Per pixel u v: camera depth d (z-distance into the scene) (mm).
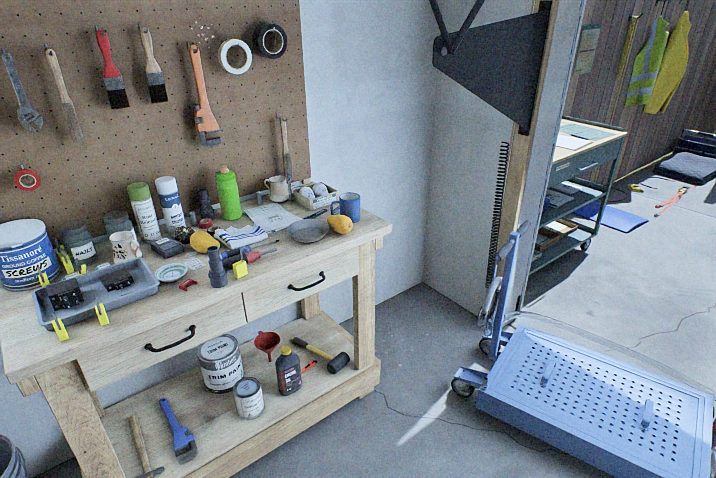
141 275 1393
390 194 2421
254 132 1767
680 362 2286
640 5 3328
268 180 1847
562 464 1808
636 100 3764
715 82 4990
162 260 1476
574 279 2933
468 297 2628
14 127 1300
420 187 2552
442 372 2241
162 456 1646
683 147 4743
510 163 2078
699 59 4443
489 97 1695
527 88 1822
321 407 1873
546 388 1919
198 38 1511
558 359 2066
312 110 1921
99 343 1159
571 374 1987
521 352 2108
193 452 1633
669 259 3135
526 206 2168
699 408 1817
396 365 2285
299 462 1825
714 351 2352
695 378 2193
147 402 1861
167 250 1478
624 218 3605
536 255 2938
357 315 1855
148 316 1226
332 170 2113
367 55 1986
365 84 2040
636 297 2760
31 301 1289
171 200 1557
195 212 1772
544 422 1774
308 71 1839
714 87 5034
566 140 2681
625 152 4200
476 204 2357
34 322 1208
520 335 2203
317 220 1642
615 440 1699
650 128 4353
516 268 2356
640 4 3323
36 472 1780
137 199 1489
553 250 3002
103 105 1416
